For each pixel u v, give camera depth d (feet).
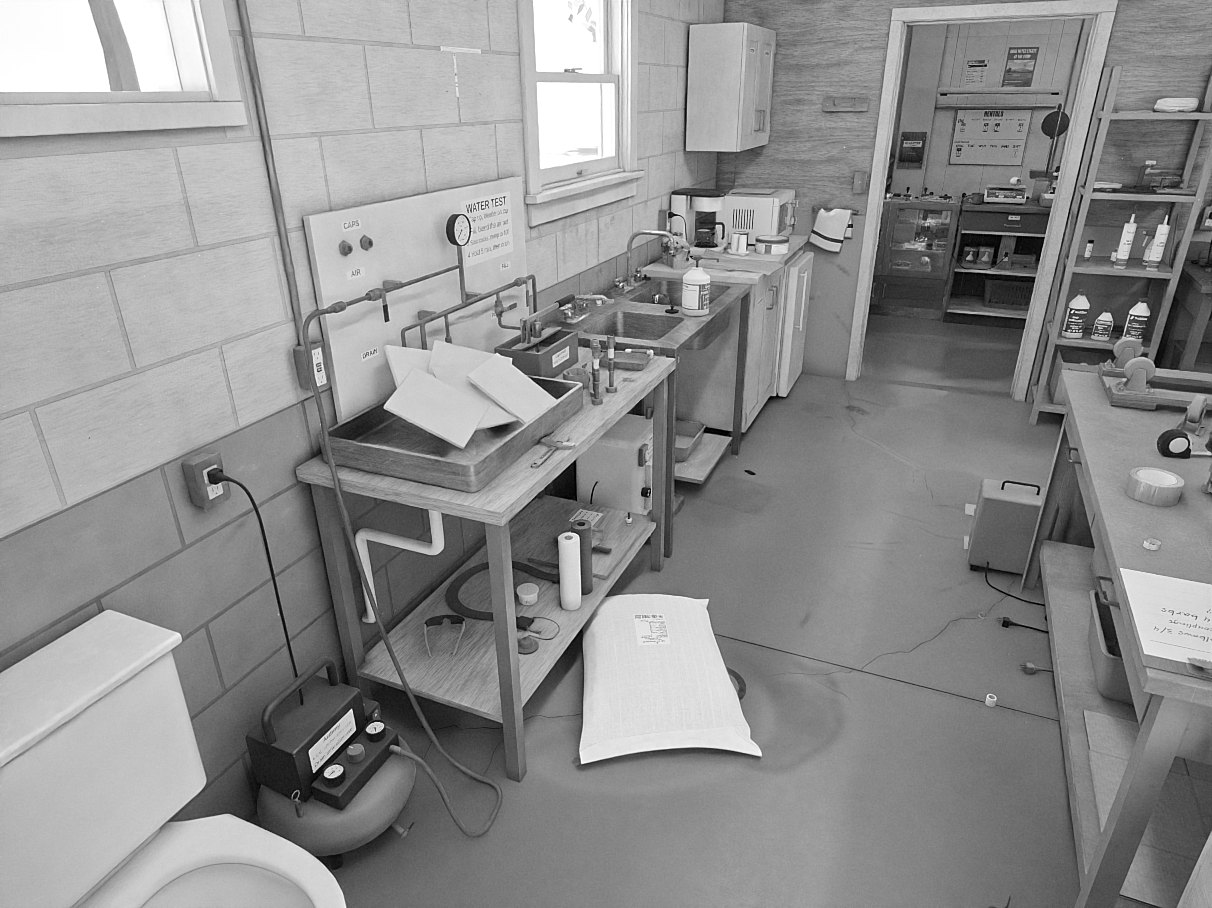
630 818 6.626
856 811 6.668
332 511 6.640
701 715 7.405
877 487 12.100
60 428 4.651
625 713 7.375
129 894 4.625
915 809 6.681
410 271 7.289
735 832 6.491
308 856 4.848
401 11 6.749
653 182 12.869
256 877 4.932
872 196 14.988
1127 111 12.066
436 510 5.964
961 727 7.534
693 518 11.277
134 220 4.862
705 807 6.721
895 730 7.507
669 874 6.148
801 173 15.387
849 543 10.613
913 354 18.159
